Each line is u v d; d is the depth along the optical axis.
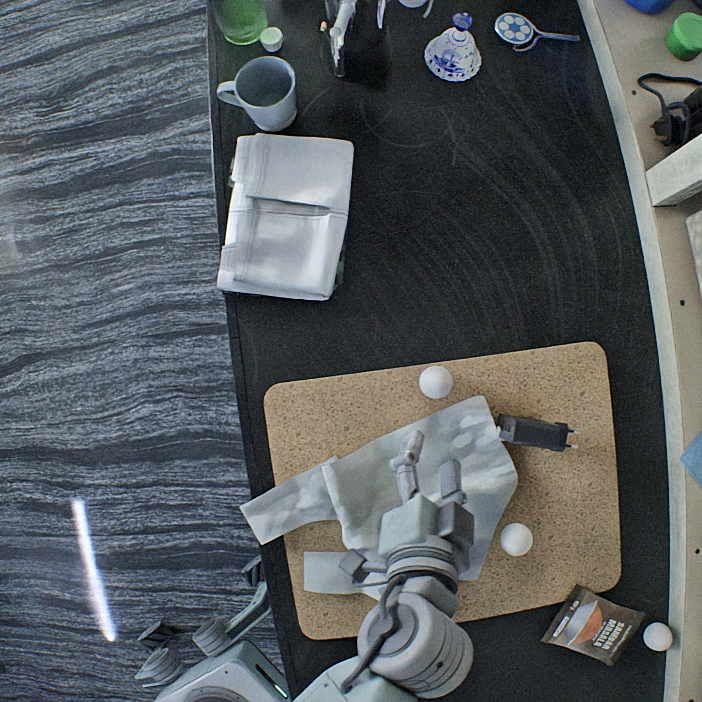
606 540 0.699
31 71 1.563
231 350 0.711
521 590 0.696
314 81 0.725
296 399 0.705
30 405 1.522
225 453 1.520
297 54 0.727
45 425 1.521
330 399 0.705
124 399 1.525
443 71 0.716
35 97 1.559
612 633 0.679
